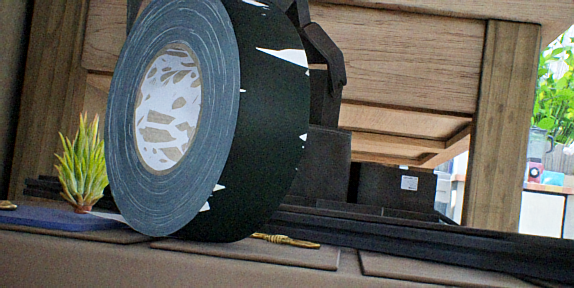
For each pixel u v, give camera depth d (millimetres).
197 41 619
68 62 1547
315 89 1170
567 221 6956
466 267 750
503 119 1509
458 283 551
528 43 1513
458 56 1537
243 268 526
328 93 1169
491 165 1506
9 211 645
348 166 1171
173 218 614
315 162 1138
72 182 744
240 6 612
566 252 681
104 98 2110
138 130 662
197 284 526
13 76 1546
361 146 2950
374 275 554
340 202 1108
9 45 1513
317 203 1090
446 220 1319
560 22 1494
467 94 1533
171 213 616
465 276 611
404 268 618
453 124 1980
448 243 762
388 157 3150
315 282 523
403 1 1506
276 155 596
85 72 1599
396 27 1545
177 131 678
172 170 622
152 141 664
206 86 605
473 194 1505
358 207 1122
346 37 1548
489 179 1505
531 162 7351
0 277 532
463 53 1537
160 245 561
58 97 1545
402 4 1507
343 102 1592
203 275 526
